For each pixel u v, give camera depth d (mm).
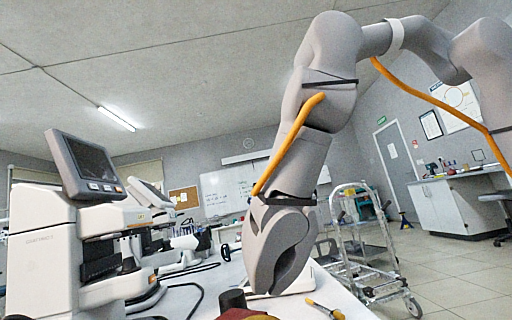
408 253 2982
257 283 275
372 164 5947
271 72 3962
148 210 517
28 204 417
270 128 6584
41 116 3835
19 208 416
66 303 377
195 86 3903
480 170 2655
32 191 422
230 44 3103
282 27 2995
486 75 305
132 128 4920
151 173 6295
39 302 380
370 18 3167
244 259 320
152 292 659
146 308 604
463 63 317
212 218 5824
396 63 4395
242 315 340
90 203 475
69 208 415
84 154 486
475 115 3127
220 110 4992
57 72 2956
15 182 4930
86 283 416
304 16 2890
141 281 426
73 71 2996
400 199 5101
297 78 245
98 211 426
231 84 4073
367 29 290
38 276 389
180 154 6447
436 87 3636
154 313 570
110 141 5396
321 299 456
